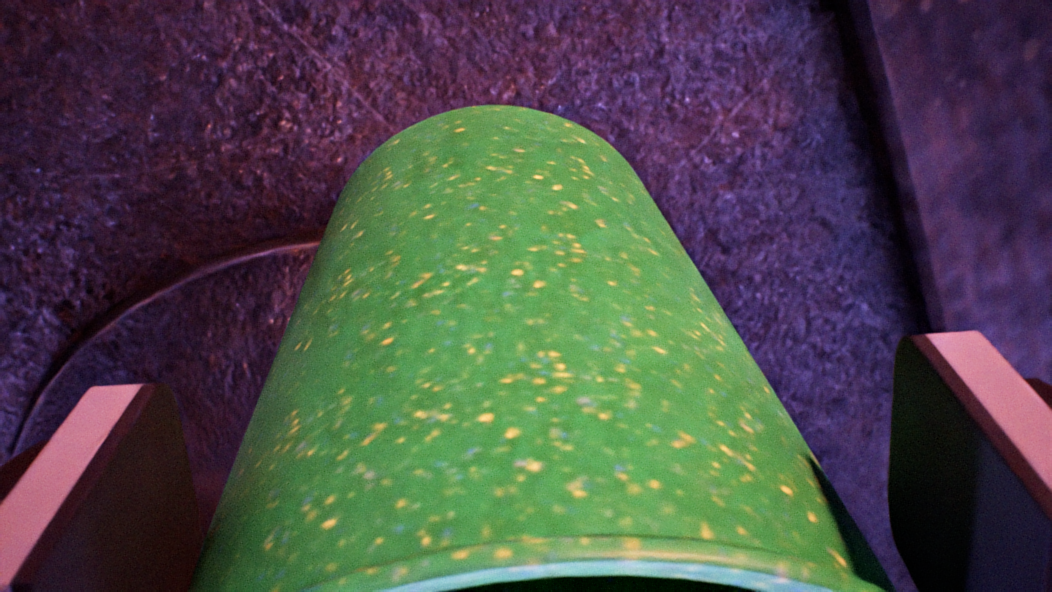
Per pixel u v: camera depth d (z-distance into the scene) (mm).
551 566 85
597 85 341
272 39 307
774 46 350
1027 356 431
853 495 475
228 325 310
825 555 98
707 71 348
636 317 124
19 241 317
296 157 328
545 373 111
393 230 145
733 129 362
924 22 337
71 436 100
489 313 121
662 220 164
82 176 313
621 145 354
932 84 350
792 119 366
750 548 89
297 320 145
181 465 114
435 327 121
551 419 104
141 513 102
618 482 97
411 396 111
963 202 380
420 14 315
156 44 299
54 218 317
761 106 360
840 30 353
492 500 95
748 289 399
